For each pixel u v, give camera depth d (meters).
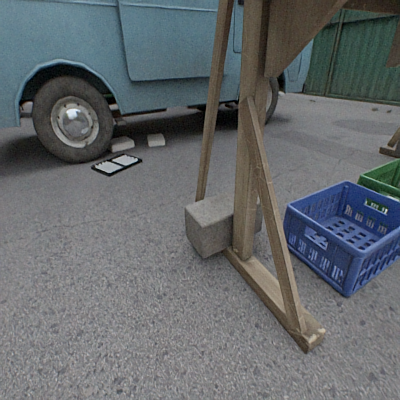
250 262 0.811
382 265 0.788
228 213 0.823
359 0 0.614
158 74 1.747
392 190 0.966
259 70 0.556
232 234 0.838
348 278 0.702
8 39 1.321
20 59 1.377
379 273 0.797
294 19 0.449
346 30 3.361
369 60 3.175
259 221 0.920
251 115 0.577
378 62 3.087
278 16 0.480
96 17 1.478
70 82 1.553
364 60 3.238
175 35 1.705
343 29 3.383
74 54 1.493
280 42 0.490
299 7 0.435
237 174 0.725
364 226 0.998
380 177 1.191
